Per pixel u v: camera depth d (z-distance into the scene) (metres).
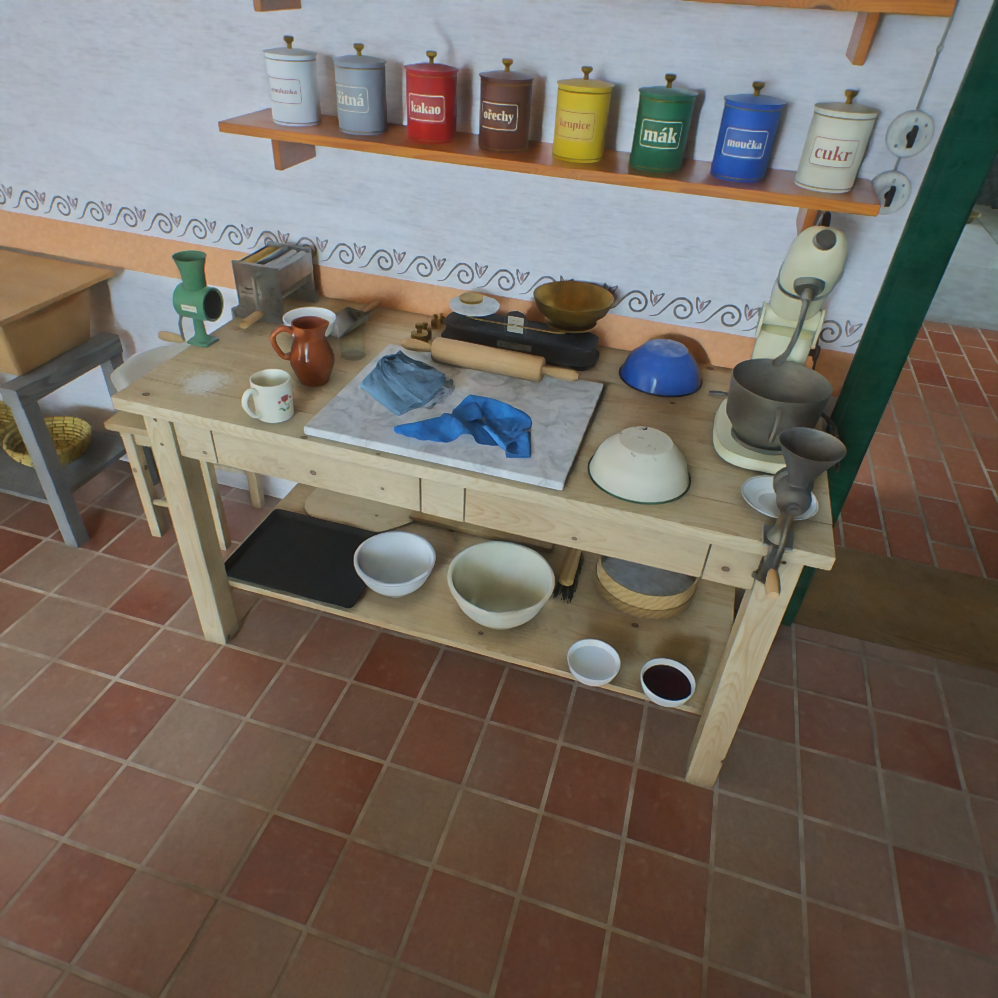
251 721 1.869
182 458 1.690
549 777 1.784
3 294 2.005
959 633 2.253
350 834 1.646
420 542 2.026
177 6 1.757
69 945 1.445
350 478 1.564
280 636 2.098
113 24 1.828
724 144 1.440
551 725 1.903
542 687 2.000
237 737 1.828
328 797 1.712
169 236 2.129
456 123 1.619
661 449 1.370
